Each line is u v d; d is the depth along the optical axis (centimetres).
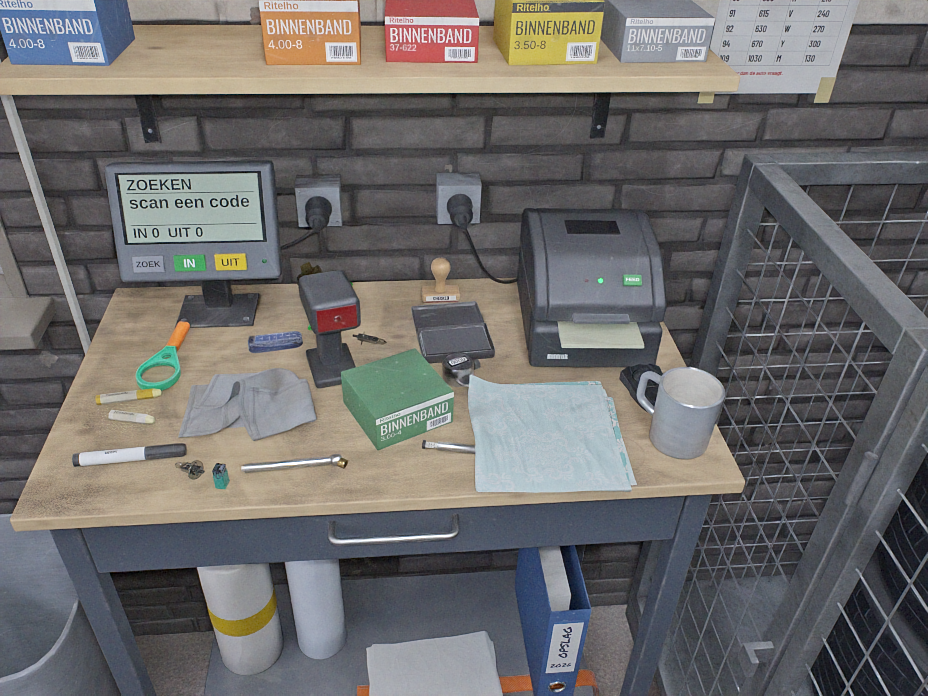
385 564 185.0
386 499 96.8
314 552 105.9
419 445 104.4
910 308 92.2
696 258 141.1
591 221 120.0
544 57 99.1
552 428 107.0
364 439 105.0
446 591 180.4
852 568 103.3
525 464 101.5
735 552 195.4
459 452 103.6
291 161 122.8
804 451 174.9
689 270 142.6
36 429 150.6
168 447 100.3
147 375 114.2
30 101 113.6
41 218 122.5
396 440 104.1
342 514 101.8
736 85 99.1
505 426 107.0
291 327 124.5
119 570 104.3
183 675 185.6
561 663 150.6
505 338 123.9
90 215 125.1
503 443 104.2
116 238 112.7
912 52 121.9
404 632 171.7
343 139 121.6
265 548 104.4
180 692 182.3
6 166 119.0
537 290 111.7
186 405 109.3
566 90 97.4
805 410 167.1
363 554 107.1
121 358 117.1
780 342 155.6
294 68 95.9
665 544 115.8
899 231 141.7
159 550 102.7
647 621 125.4
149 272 114.6
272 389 109.6
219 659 165.4
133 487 97.1
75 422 106.0
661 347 123.2
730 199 134.4
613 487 98.2
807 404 166.2
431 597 179.0
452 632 172.1
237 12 109.0
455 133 122.5
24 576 166.1
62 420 106.2
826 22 117.4
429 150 124.2
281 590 179.3
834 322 153.2
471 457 102.9
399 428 103.1
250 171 111.3
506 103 120.5
